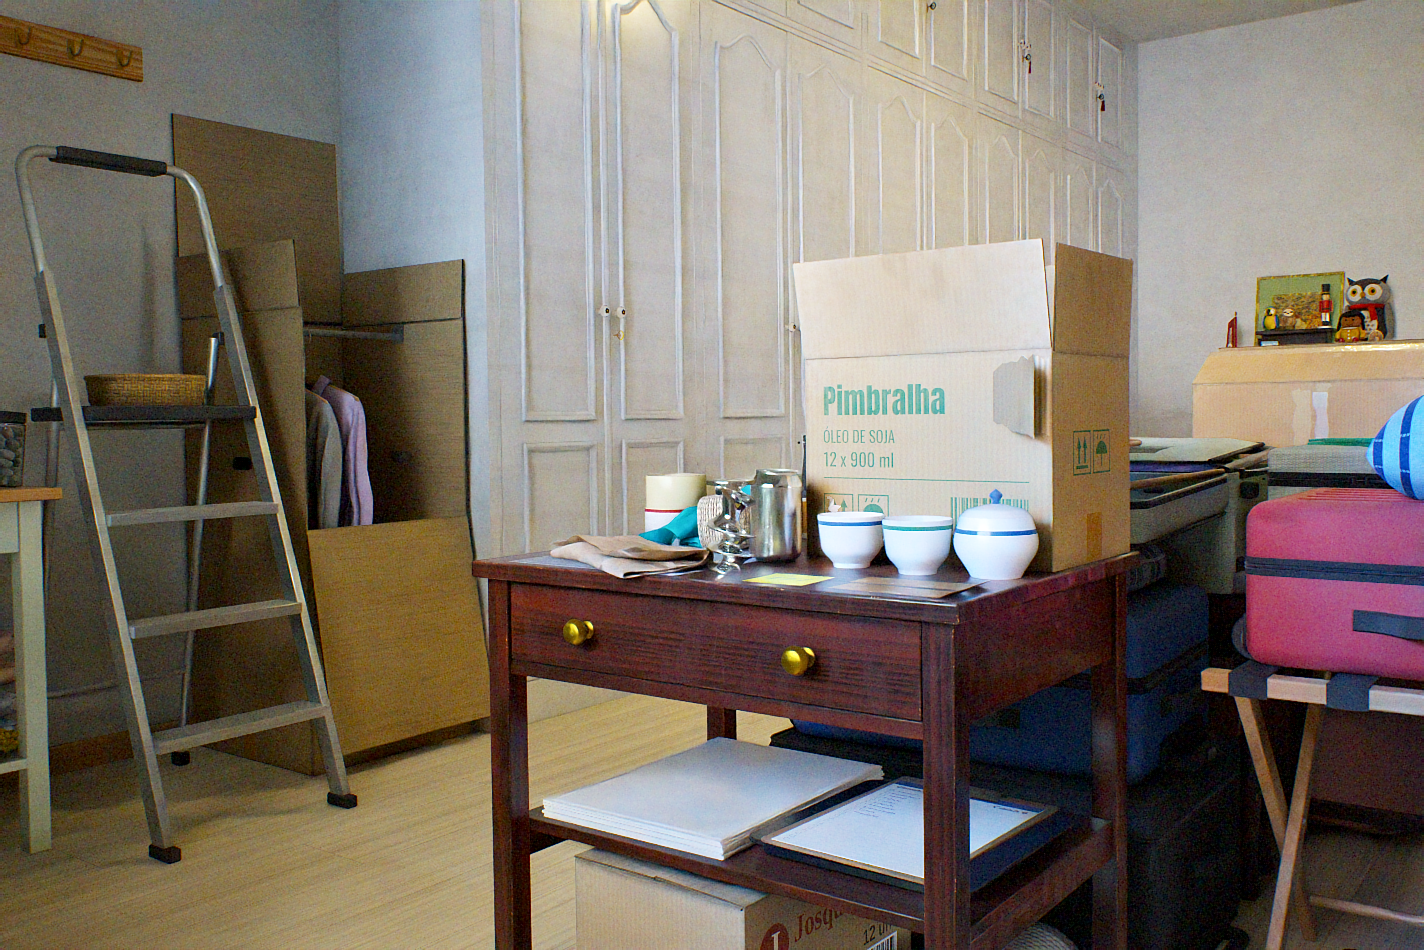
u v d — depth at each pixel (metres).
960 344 1.501
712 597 1.404
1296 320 6.852
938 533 1.422
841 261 1.575
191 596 3.032
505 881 1.649
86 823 2.658
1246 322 7.057
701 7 4.043
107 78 3.117
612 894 1.595
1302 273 6.873
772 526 1.562
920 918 1.323
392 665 3.090
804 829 1.526
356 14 3.599
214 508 2.718
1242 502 2.165
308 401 3.076
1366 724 2.426
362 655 3.027
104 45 3.094
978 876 1.375
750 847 1.546
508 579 1.602
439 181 3.412
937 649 1.256
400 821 2.644
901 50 5.075
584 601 1.550
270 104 3.481
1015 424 1.442
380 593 3.097
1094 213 6.822
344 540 3.040
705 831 1.540
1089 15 6.743
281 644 3.040
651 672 1.489
